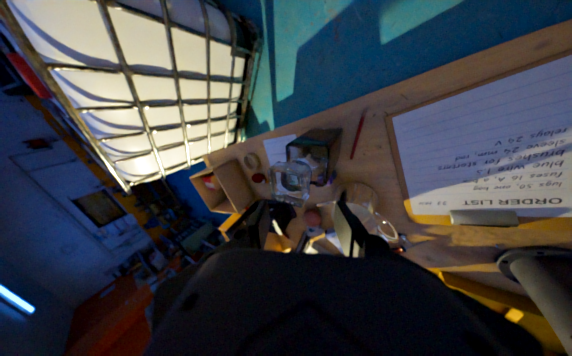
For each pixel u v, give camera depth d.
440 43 0.700
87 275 3.691
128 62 0.631
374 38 0.802
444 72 0.242
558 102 0.200
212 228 3.780
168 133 0.961
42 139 3.212
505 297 0.333
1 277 2.589
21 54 0.711
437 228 0.355
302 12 0.915
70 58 0.528
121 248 4.165
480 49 0.653
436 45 0.708
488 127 0.241
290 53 1.052
